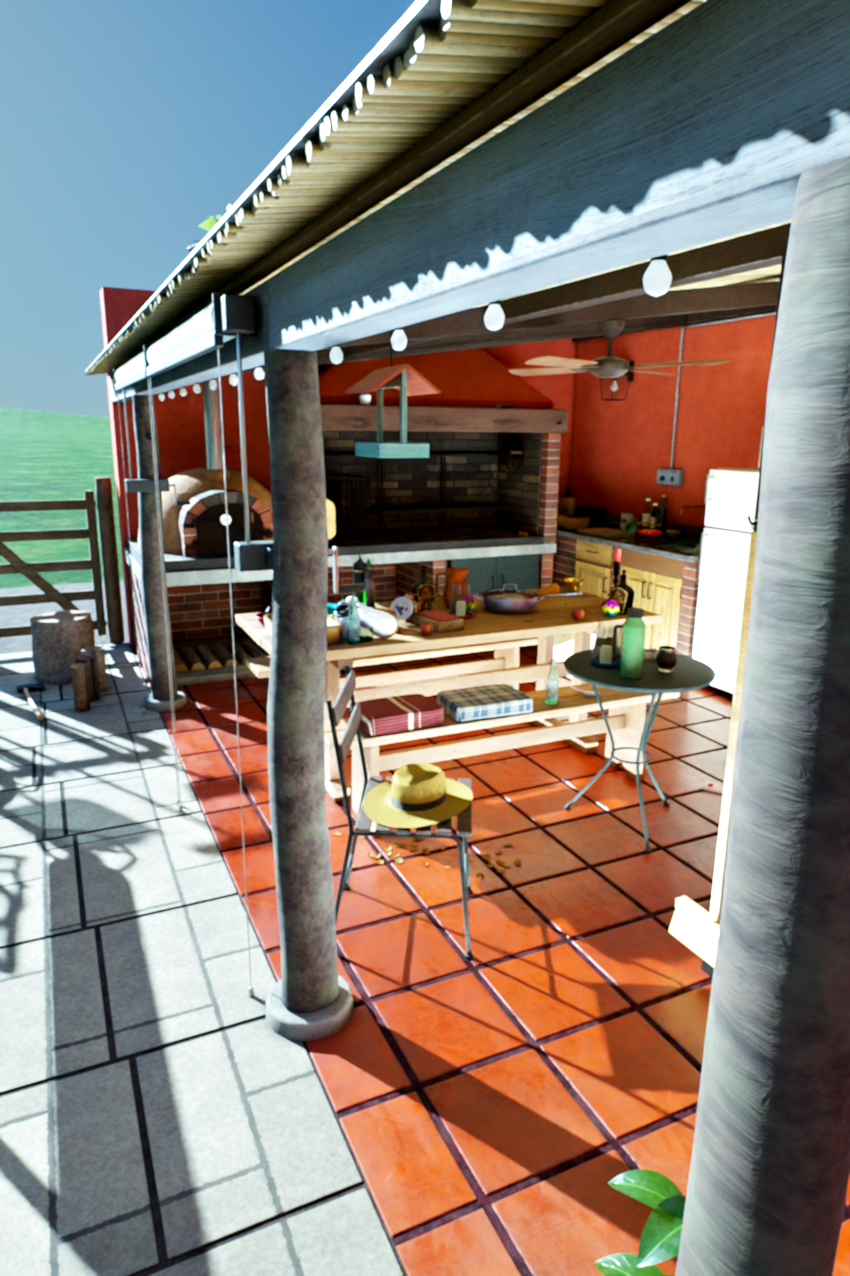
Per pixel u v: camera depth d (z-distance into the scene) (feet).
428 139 3.480
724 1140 2.471
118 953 8.668
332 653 11.220
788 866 2.121
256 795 12.444
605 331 12.293
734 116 2.096
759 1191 2.399
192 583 16.873
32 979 8.247
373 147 3.579
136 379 11.460
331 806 12.105
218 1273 5.393
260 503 17.496
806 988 2.165
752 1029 2.310
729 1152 2.459
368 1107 6.741
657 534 20.600
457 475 22.978
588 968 8.500
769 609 2.084
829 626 1.948
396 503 22.078
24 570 19.910
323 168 3.837
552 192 2.829
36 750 14.101
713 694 17.486
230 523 17.290
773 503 2.054
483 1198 5.951
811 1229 2.372
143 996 8.016
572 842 11.111
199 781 12.946
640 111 2.402
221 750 14.205
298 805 7.104
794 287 1.948
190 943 8.849
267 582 20.640
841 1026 2.185
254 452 20.815
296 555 6.543
